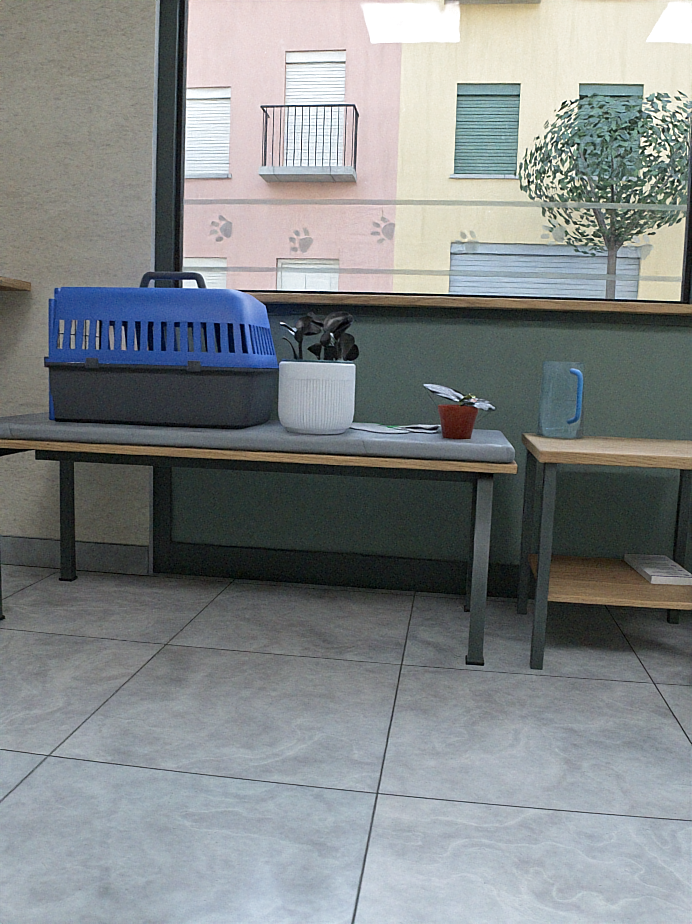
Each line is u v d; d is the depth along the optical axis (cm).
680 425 198.5
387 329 205.9
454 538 209.9
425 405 206.8
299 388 160.6
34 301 214.4
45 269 212.9
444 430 164.5
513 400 203.6
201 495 218.2
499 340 202.3
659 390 198.2
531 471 190.3
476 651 159.8
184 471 218.1
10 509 222.7
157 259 210.9
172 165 207.4
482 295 202.2
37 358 216.2
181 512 219.6
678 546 187.5
